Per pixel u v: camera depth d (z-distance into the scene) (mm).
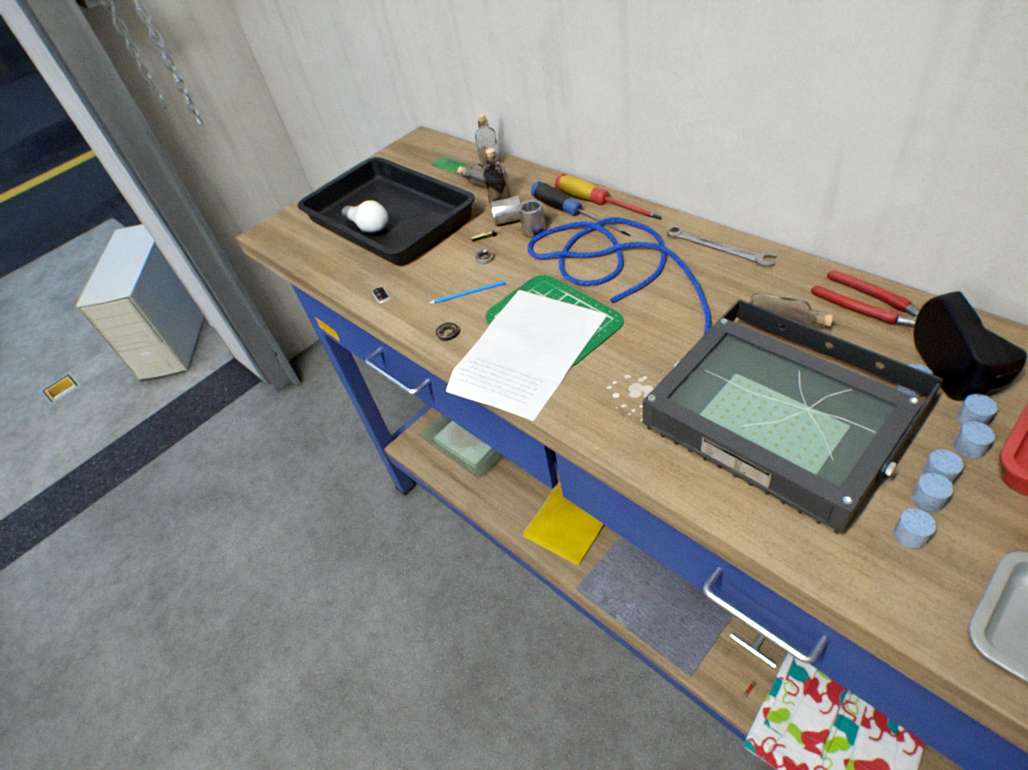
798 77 811
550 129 1168
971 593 601
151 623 1696
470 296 1003
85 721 1548
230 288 1921
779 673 1182
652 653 1246
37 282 2934
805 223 933
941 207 791
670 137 1000
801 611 715
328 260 1128
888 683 685
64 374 2454
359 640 1579
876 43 729
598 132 1094
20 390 2430
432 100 1352
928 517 628
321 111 1709
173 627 1678
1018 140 694
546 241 1069
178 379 2335
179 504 1948
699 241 999
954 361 725
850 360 777
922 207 806
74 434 2224
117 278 2174
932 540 640
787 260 948
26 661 1677
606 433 788
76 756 1496
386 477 1899
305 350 2336
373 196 1244
